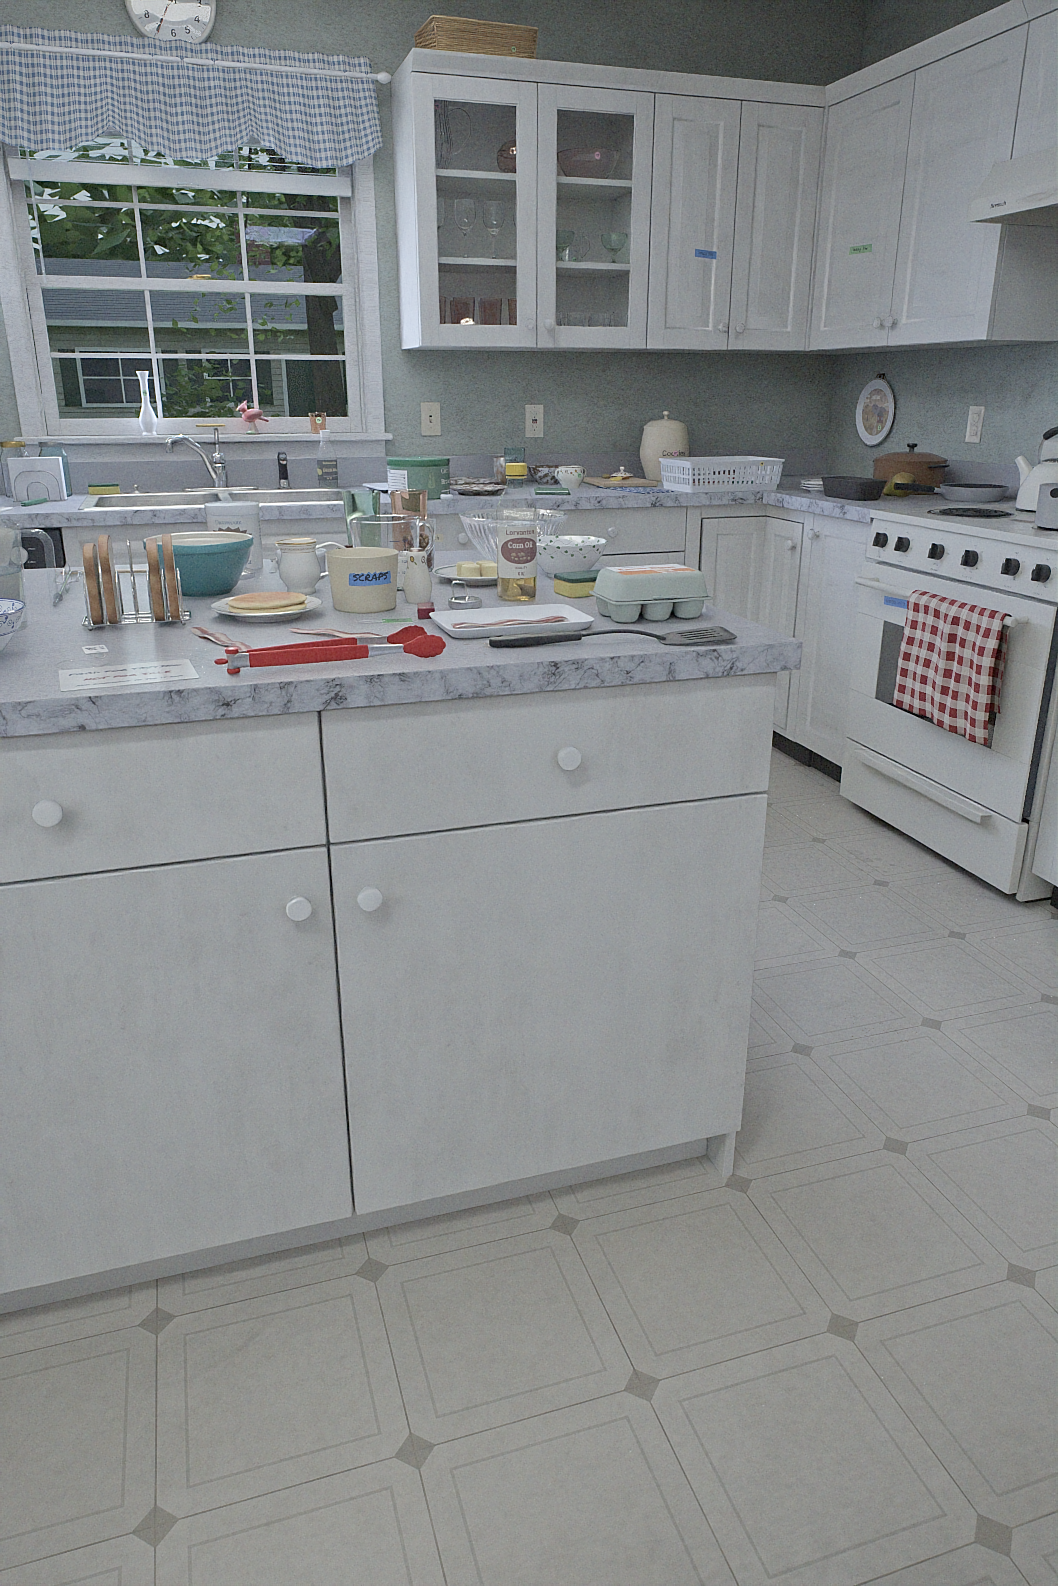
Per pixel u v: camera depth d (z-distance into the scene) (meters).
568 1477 1.294
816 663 3.515
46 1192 1.395
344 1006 1.441
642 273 3.588
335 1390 1.407
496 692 1.340
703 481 3.758
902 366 3.858
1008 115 2.855
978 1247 1.642
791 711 3.682
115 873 1.288
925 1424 1.361
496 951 1.486
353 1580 1.182
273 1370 1.436
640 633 1.438
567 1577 1.185
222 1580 1.182
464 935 1.462
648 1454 1.322
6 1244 1.402
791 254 3.730
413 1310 1.529
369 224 3.564
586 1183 1.775
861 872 2.922
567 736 1.412
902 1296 1.553
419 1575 1.187
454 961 1.470
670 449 3.860
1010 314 3.013
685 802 1.509
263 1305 1.538
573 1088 1.605
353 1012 1.448
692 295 3.664
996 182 2.792
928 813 2.955
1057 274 3.018
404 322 3.632
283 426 3.745
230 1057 1.413
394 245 3.622
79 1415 1.373
